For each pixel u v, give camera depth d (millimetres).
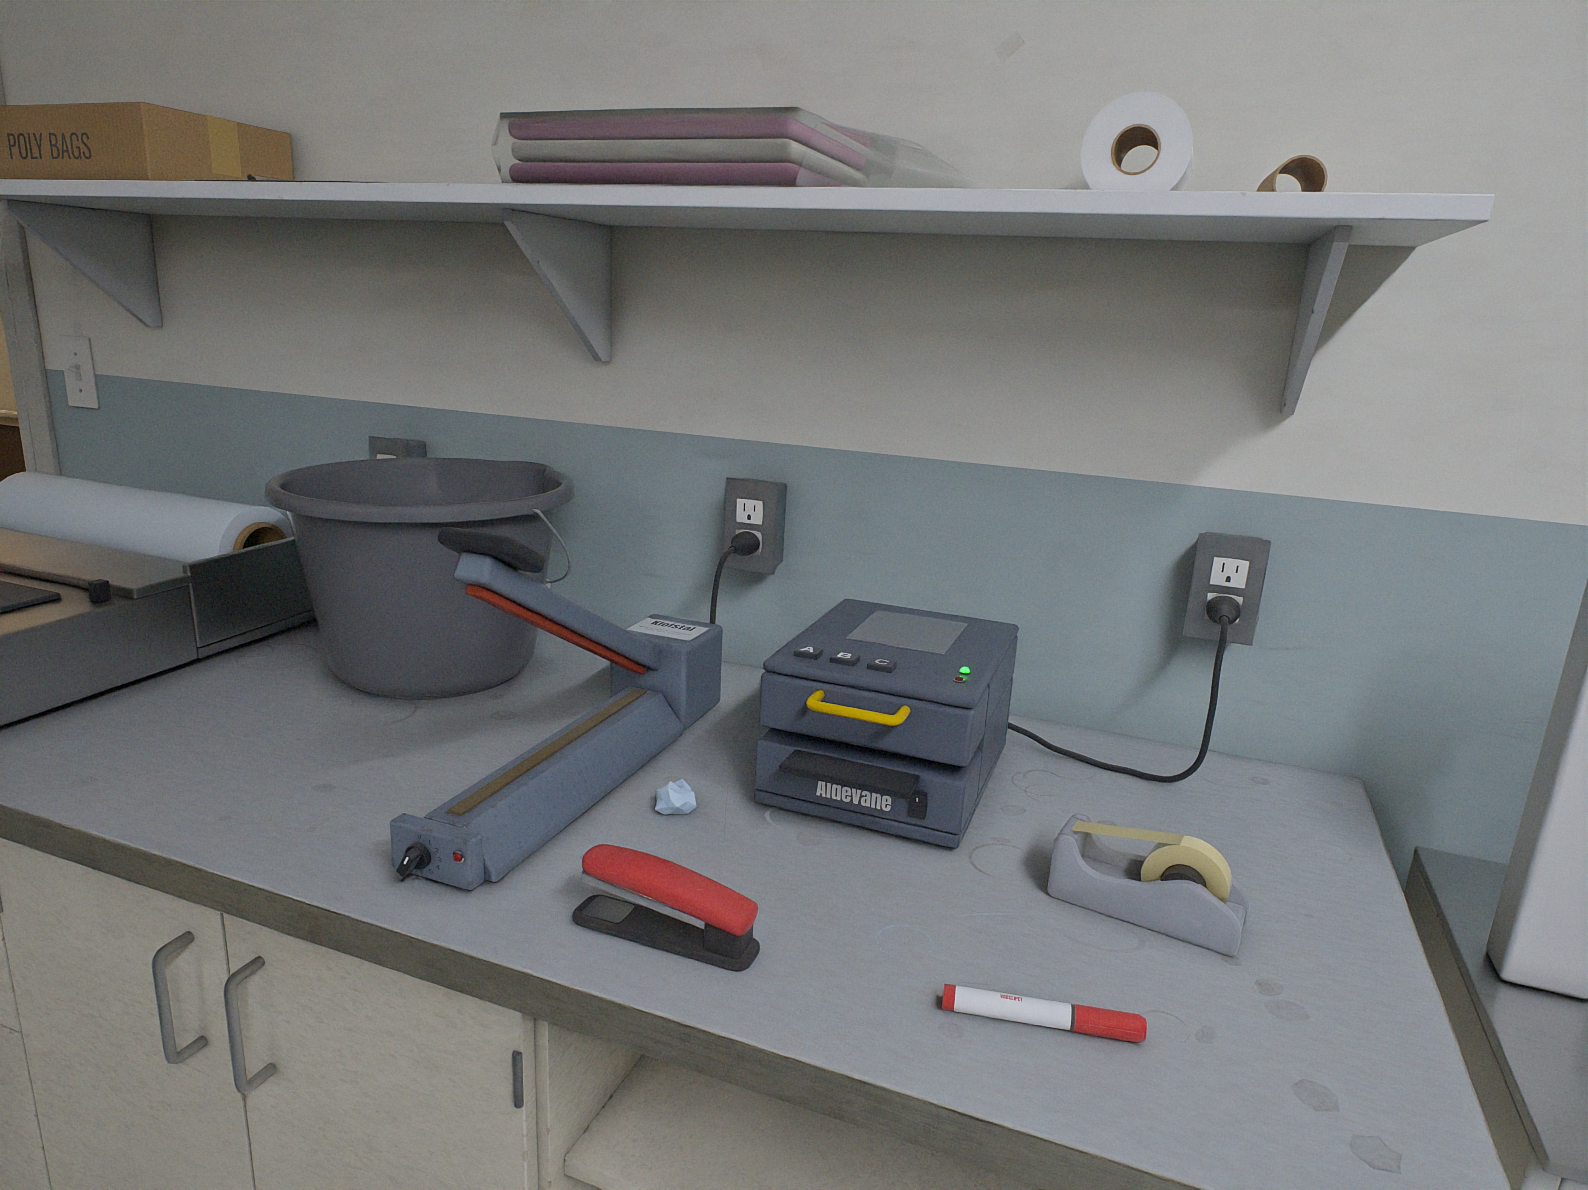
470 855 794
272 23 1387
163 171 1233
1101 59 1036
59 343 1687
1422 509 1028
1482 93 931
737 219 1076
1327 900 865
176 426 1635
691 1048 680
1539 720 1035
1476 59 927
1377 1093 647
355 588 1111
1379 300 999
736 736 1131
